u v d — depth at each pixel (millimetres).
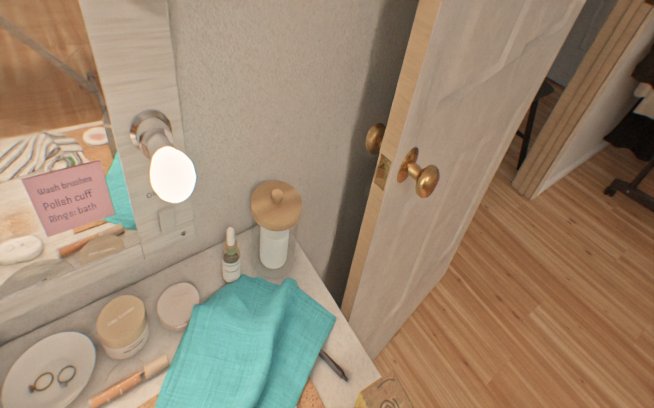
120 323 548
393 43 759
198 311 585
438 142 772
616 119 2552
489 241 2015
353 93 759
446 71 622
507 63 858
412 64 558
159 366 551
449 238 1434
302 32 603
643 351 1740
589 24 3118
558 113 2049
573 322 1771
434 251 1339
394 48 769
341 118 776
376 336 1278
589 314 1817
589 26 3124
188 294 624
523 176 2278
